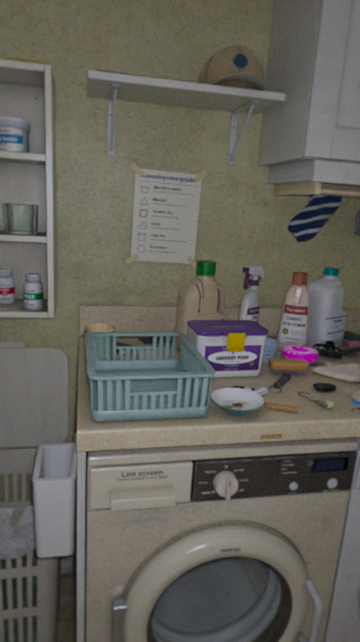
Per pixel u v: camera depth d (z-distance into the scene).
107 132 1.325
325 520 1.065
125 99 1.296
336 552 1.098
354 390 1.138
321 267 1.575
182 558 0.957
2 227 1.329
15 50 1.225
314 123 1.119
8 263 1.359
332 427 0.969
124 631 0.987
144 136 1.348
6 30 1.209
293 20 1.197
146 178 1.377
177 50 1.305
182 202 1.418
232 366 1.159
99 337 1.144
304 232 1.382
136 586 0.972
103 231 1.395
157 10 1.269
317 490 1.032
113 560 0.975
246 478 0.984
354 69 1.109
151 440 0.889
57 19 1.226
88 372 0.873
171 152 1.375
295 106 1.184
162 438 0.893
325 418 0.971
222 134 1.391
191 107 1.347
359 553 1.114
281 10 1.270
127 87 1.159
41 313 1.245
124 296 1.462
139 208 1.396
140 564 0.997
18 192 1.314
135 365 1.182
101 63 1.275
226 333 1.113
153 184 1.386
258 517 1.023
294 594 1.049
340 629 1.171
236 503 1.001
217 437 0.918
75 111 1.293
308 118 1.118
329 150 1.145
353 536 1.096
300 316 1.386
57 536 0.955
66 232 1.374
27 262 1.369
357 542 1.104
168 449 0.945
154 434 0.887
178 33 1.294
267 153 1.361
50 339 1.450
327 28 1.067
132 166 1.360
